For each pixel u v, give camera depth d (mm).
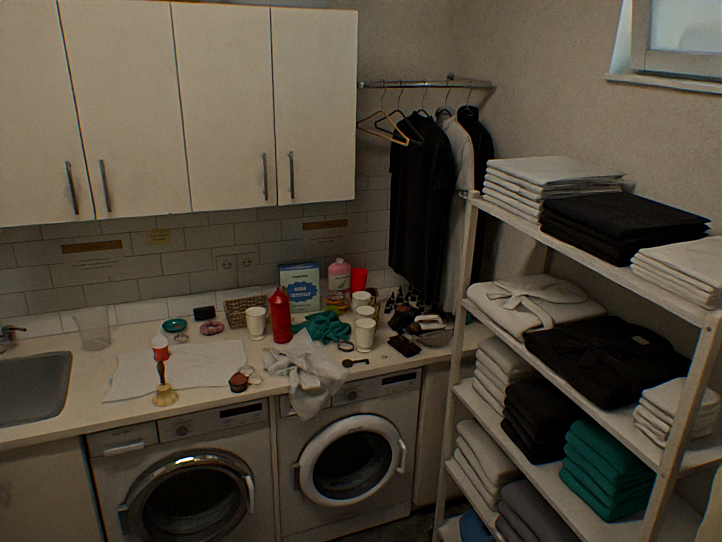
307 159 2003
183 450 1980
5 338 2076
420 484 2453
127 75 1692
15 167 1677
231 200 1958
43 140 1677
